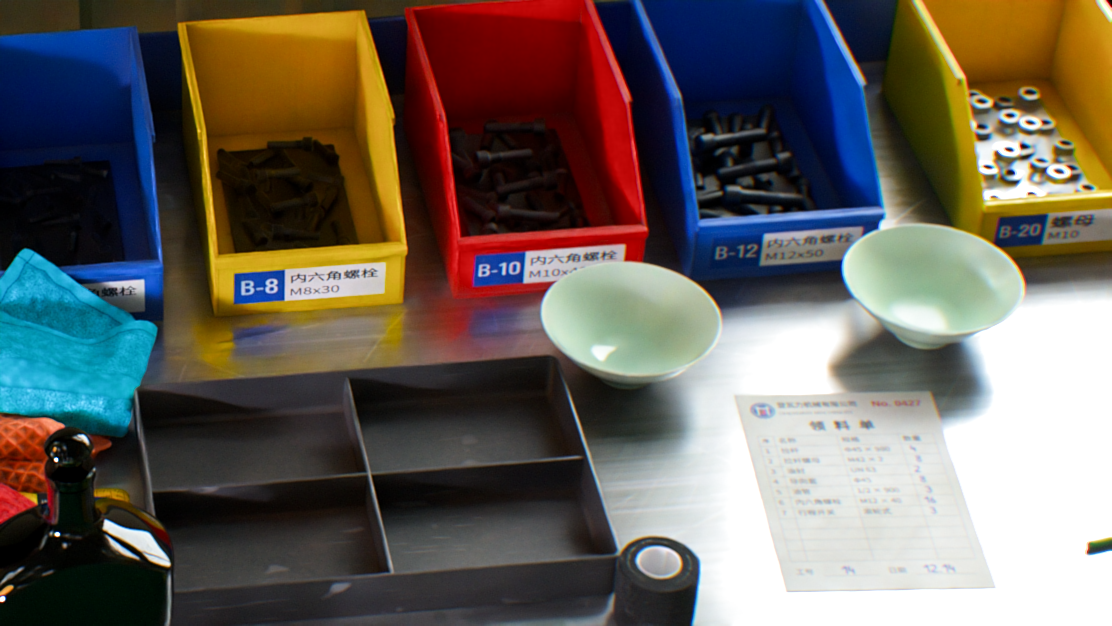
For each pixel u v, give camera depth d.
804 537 2.015
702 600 1.968
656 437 2.102
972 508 2.037
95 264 2.180
